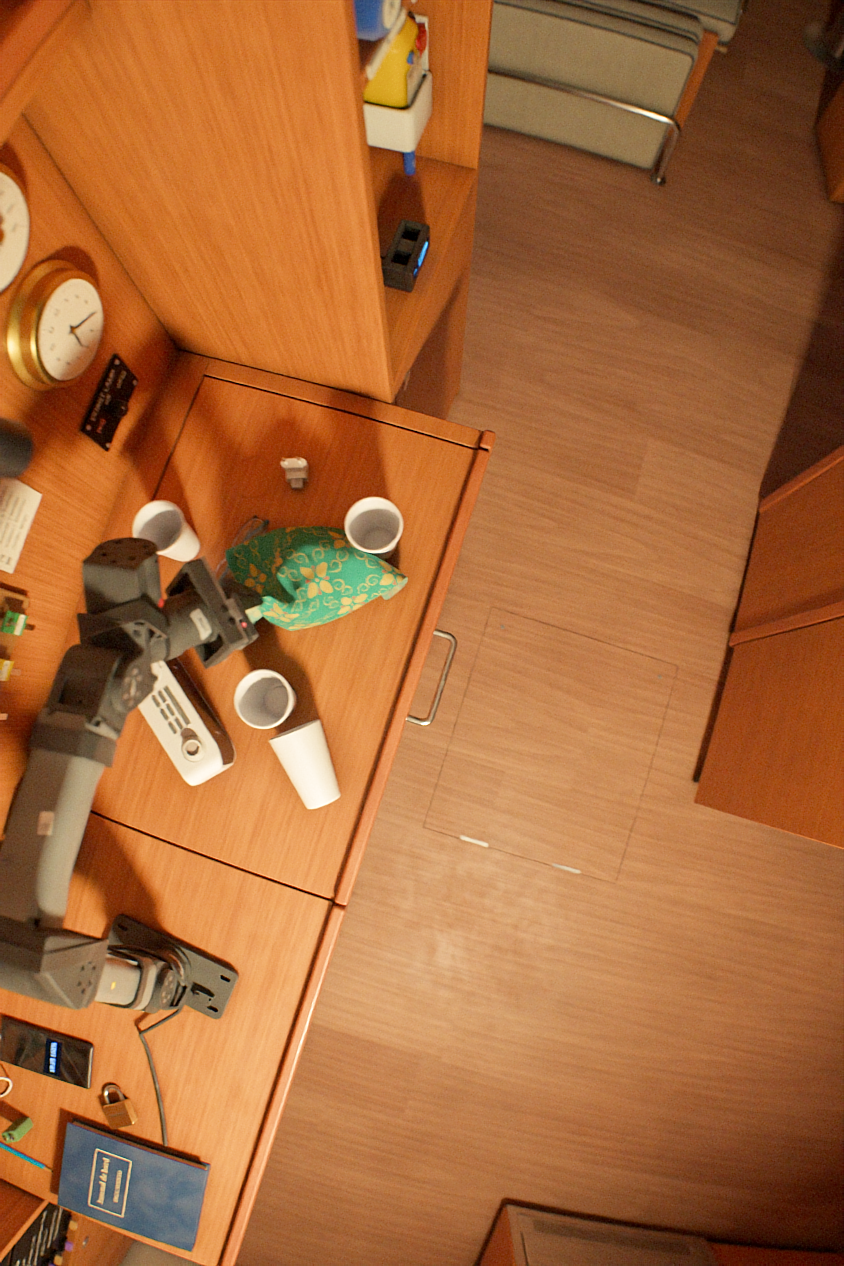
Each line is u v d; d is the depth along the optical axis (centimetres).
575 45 151.4
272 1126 82.5
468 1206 154.8
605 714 169.8
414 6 70.6
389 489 93.6
